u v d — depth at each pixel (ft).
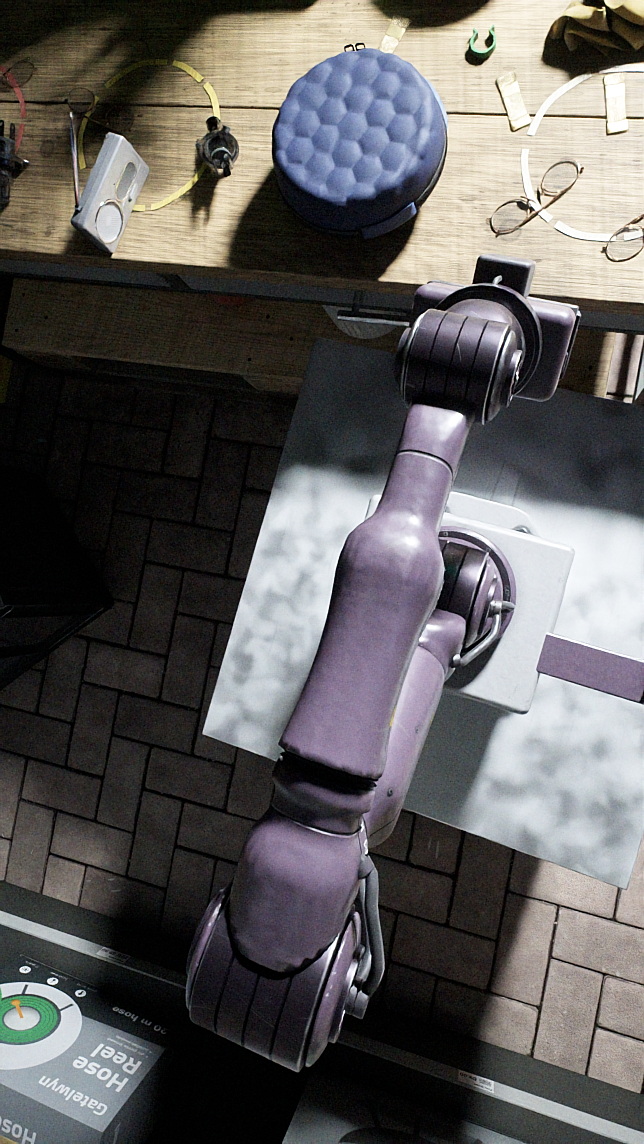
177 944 5.178
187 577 5.390
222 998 0.983
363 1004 1.031
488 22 2.407
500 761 2.774
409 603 1.008
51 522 5.473
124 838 5.393
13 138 2.727
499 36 2.396
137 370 4.970
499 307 1.232
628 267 2.260
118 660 5.484
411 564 1.007
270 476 5.285
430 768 2.834
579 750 2.710
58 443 5.709
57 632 5.381
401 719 1.367
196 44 2.657
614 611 2.709
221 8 2.641
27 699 5.647
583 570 2.743
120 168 2.530
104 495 5.593
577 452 2.771
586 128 2.313
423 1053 4.484
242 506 5.322
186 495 5.428
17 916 5.154
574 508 2.763
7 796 5.640
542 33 2.363
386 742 1.046
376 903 1.024
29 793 5.597
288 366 4.290
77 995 4.716
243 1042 1.010
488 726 2.792
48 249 2.756
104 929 5.196
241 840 5.180
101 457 5.614
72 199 2.744
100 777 5.480
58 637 5.449
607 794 2.679
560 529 2.770
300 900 0.960
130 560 5.507
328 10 2.543
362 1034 4.558
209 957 0.995
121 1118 3.960
